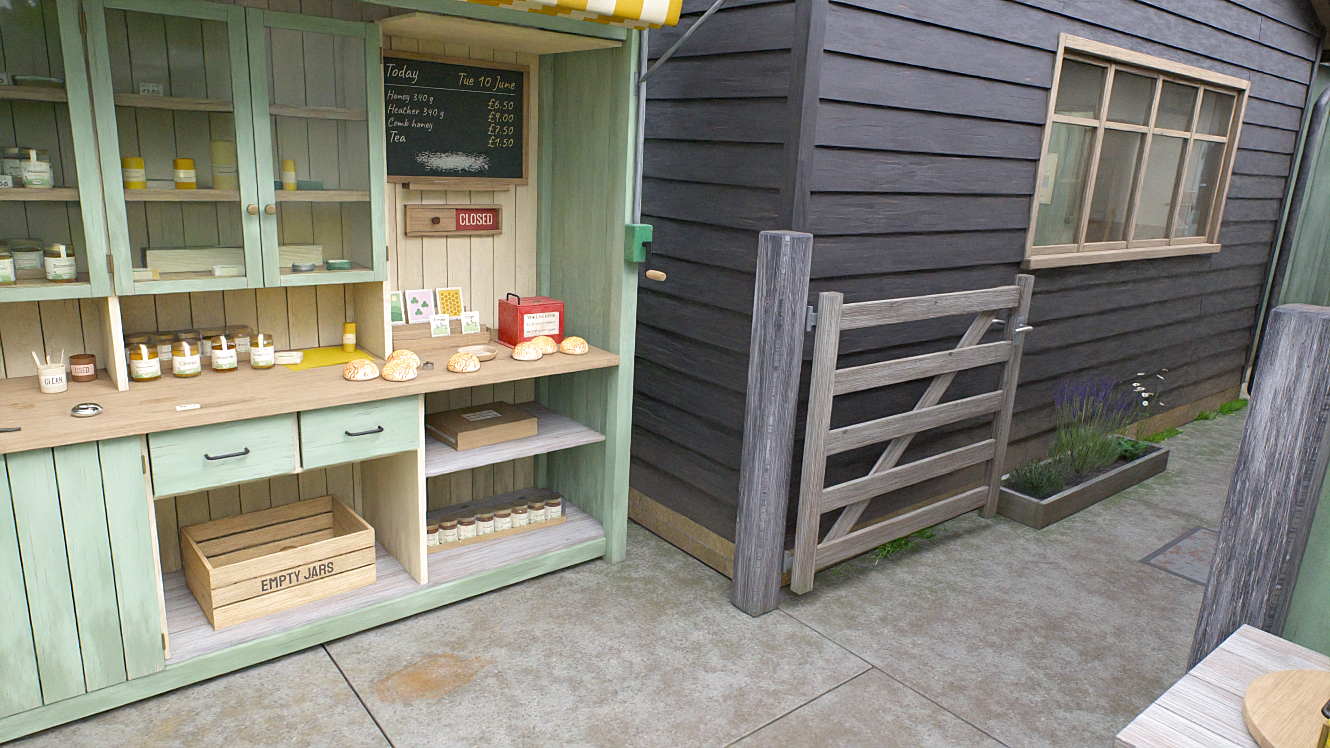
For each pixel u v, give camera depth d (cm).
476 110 316.0
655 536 358.4
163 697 241.8
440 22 250.4
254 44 238.2
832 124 281.8
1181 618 314.2
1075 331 429.6
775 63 278.3
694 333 325.4
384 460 298.7
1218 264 532.9
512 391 355.1
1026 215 373.3
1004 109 343.1
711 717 245.5
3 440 198.8
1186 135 466.5
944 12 304.7
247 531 288.7
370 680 254.1
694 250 320.0
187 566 273.4
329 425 250.8
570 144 325.4
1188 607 322.5
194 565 264.2
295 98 277.0
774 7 276.2
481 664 264.7
